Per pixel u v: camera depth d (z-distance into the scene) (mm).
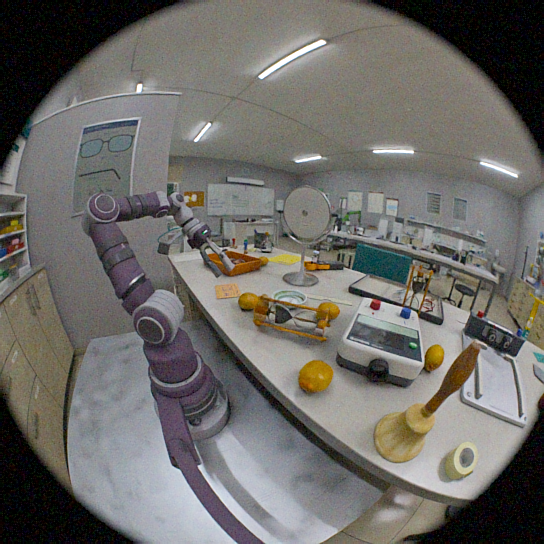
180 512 84
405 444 110
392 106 1527
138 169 903
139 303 196
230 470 200
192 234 363
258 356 303
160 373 221
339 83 1374
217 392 309
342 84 1381
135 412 263
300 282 622
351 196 6229
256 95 1892
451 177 3122
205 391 266
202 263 846
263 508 128
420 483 60
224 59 937
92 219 154
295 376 262
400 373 214
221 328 374
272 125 3061
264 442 267
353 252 2670
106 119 521
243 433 283
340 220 5376
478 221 2806
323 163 5703
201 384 263
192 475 109
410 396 197
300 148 4446
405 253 2022
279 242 6549
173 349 228
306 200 568
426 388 202
